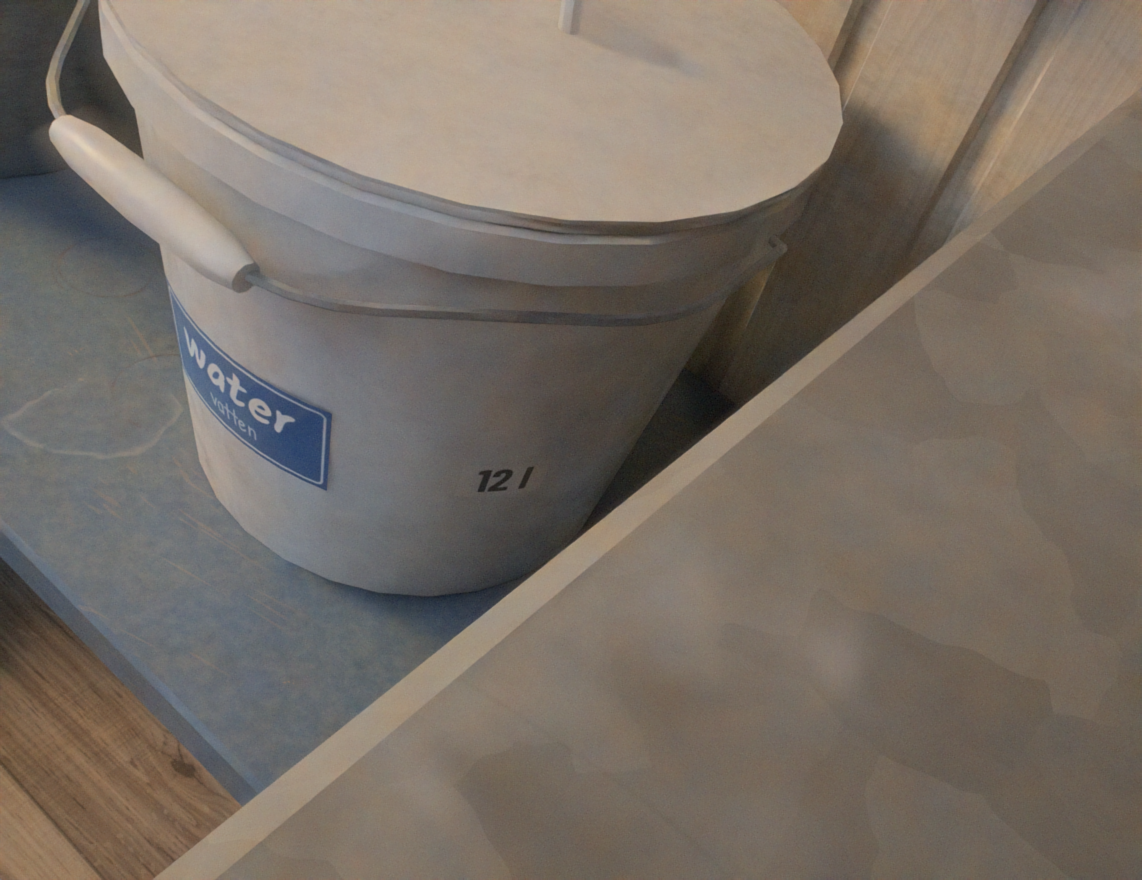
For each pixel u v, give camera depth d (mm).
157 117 404
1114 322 144
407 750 79
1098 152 180
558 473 527
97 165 398
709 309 492
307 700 529
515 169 391
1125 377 136
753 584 98
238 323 463
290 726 518
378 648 558
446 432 476
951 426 121
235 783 508
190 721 511
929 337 132
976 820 87
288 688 531
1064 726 96
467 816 77
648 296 439
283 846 72
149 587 550
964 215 610
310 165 377
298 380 468
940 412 122
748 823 82
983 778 90
